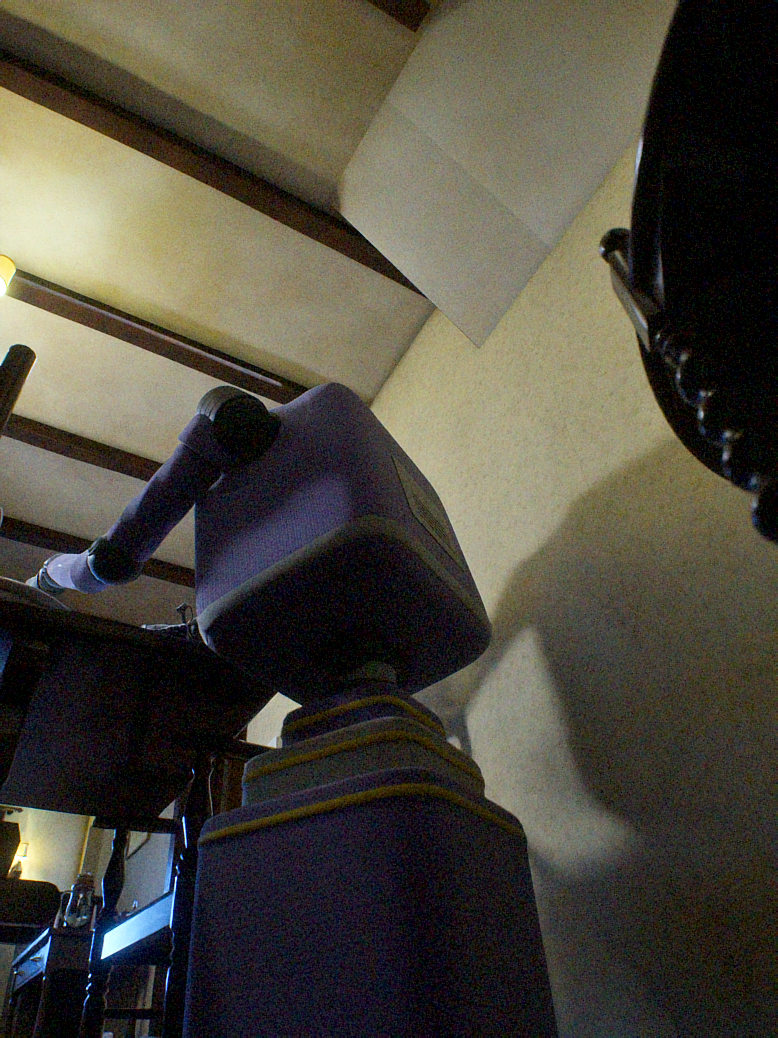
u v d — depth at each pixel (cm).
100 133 183.4
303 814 73.3
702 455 74.5
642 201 52.0
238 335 238.2
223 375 242.6
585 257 160.6
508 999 65.6
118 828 142.5
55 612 96.6
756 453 44.5
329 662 97.9
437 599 100.7
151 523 110.6
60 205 197.7
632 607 116.1
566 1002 102.2
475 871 70.8
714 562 103.6
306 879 68.8
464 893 66.8
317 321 236.5
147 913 109.1
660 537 115.0
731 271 55.8
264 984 64.3
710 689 97.6
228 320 233.3
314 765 81.2
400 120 183.4
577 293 159.3
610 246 65.2
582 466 139.4
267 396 251.6
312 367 251.2
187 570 334.6
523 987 69.7
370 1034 56.9
